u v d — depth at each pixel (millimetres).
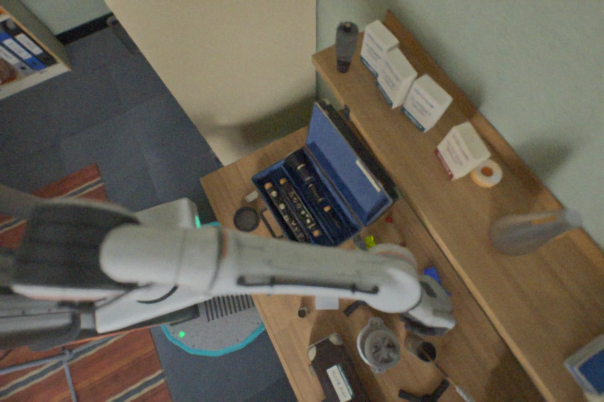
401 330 883
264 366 1544
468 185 540
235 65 982
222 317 1386
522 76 453
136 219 337
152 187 1908
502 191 533
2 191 539
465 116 586
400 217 993
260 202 1036
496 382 828
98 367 1578
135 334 1622
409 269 429
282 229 948
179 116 2073
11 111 2163
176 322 1372
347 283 391
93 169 1966
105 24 2356
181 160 1961
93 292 288
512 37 439
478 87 537
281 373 1530
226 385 1525
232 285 327
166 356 1584
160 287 718
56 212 284
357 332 887
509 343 466
